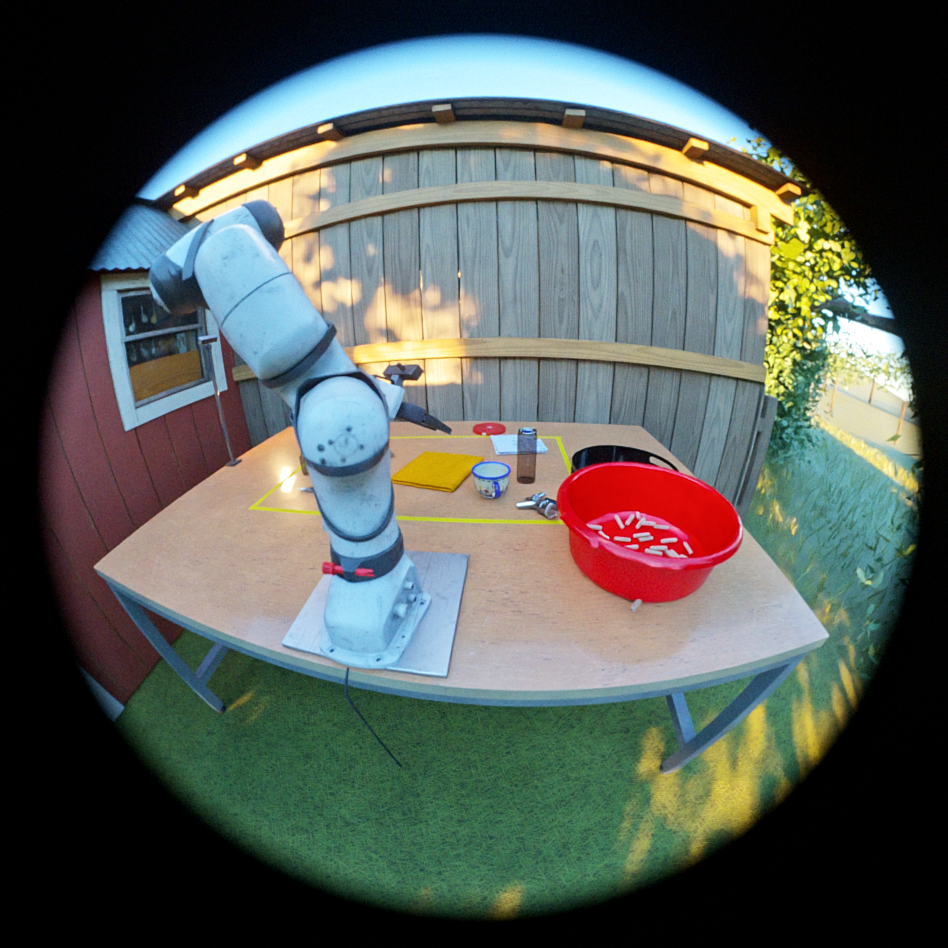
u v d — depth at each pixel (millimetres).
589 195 1096
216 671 1085
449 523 799
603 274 1297
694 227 1092
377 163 1120
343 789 742
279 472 1104
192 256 239
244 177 1076
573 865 502
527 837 614
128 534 970
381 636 430
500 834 630
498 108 874
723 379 1412
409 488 969
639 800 669
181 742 702
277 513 841
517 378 1579
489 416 1682
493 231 1268
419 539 741
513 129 957
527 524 787
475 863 536
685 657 410
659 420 1571
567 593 575
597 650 453
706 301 1255
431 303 1457
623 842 542
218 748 748
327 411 299
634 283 1291
